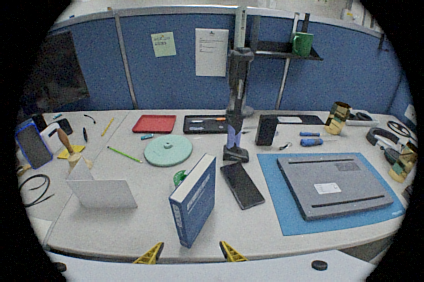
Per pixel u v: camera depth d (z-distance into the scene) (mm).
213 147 661
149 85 887
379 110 1016
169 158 576
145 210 444
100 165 567
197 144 673
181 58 815
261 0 3670
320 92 940
